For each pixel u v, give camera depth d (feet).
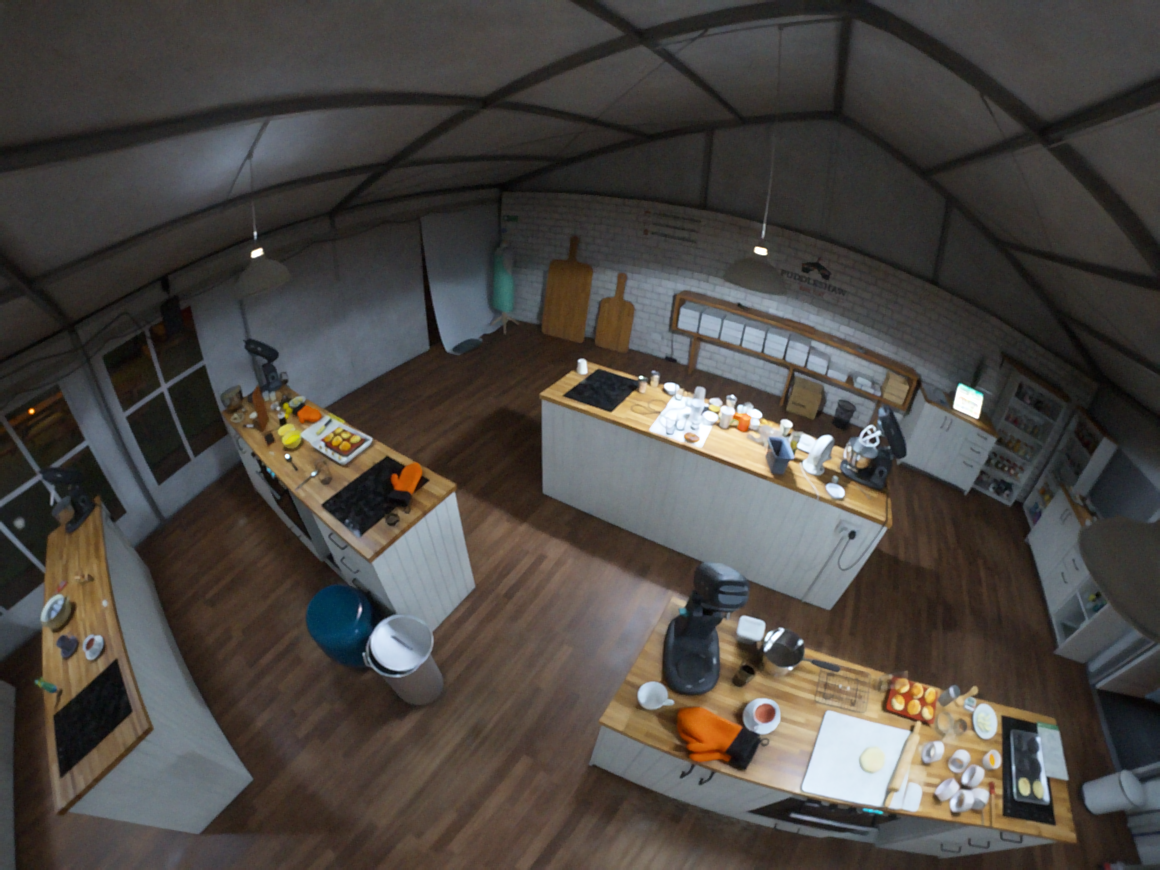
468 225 17.660
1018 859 2.374
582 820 5.119
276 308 11.018
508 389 15.959
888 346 13.296
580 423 9.683
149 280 6.149
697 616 4.611
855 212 11.819
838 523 7.556
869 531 7.239
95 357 5.346
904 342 12.820
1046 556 8.112
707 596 3.974
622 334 18.720
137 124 1.829
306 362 13.013
